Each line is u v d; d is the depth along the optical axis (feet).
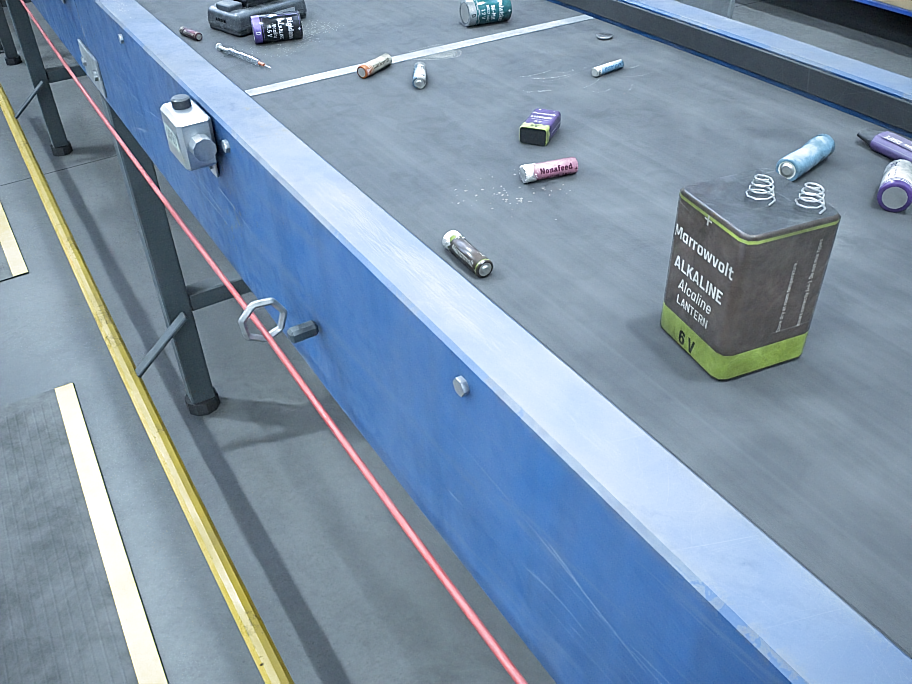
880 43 11.801
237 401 5.872
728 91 2.814
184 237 7.755
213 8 3.475
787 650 1.017
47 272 7.330
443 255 2.002
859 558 1.262
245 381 6.047
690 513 1.198
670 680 1.251
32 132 9.927
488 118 2.668
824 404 1.544
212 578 4.661
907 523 1.313
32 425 5.694
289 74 3.053
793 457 1.438
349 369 2.145
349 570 4.687
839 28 12.381
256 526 4.959
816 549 1.279
